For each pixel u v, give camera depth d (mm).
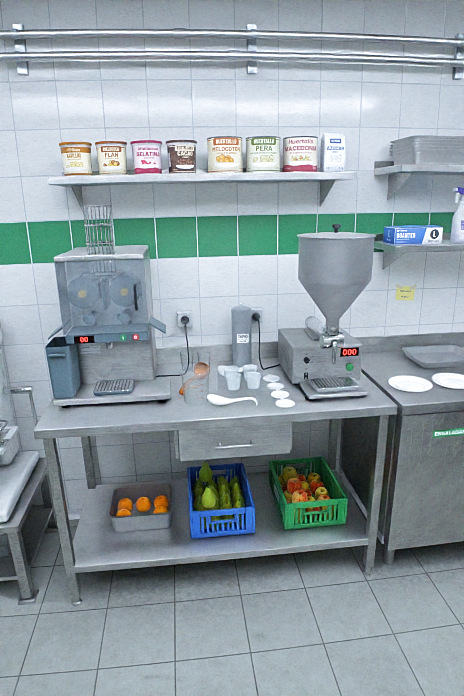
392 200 2365
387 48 2146
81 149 1945
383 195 2353
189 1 1998
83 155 1957
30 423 2501
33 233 2215
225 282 2394
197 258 2342
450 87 2230
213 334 2470
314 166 2075
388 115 2238
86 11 1964
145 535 2209
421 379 2144
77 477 2629
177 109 2126
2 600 2108
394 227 2236
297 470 2722
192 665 1799
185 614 2034
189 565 2318
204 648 1871
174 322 2426
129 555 2082
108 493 2537
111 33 1924
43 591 2162
